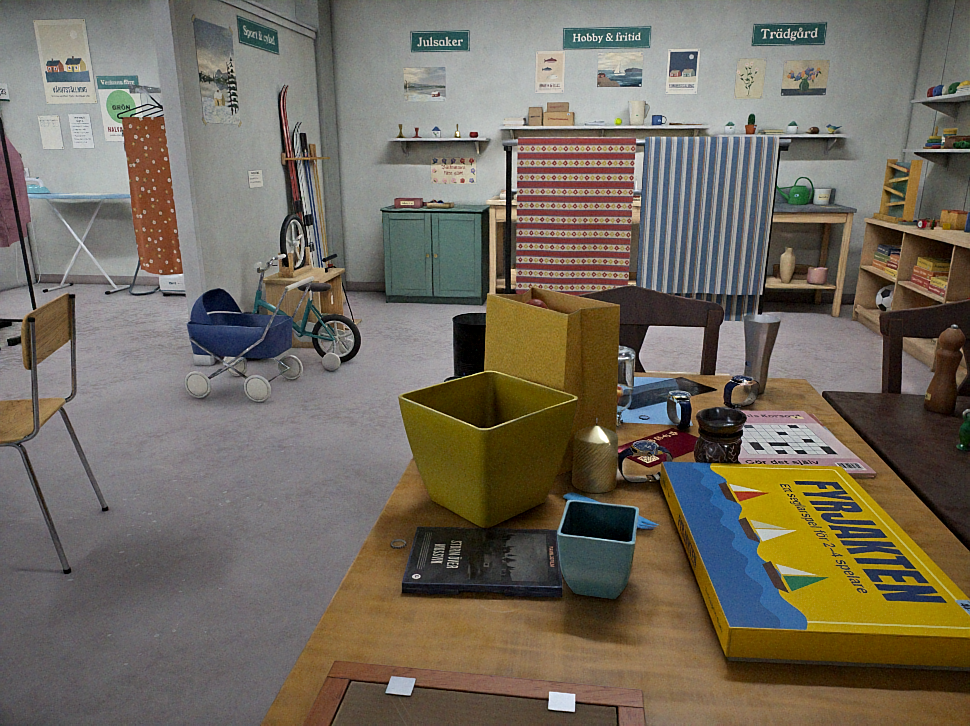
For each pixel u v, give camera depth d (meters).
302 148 5.551
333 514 2.579
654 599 0.834
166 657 1.853
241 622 1.990
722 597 0.765
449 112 6.090
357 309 5.891
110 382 4.043
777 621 0.726
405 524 1.001
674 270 3.235
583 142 3.149
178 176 4.036
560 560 0.818
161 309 5.891
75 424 3.424
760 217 3.120
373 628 0.784
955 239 4.018
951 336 1.414
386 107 6.148
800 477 1.046
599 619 0.799
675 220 3.170
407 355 4.573
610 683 0.703
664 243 3.206
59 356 4.551
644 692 0.691
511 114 6.027
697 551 0.858
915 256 4.684
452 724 0.628
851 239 5.946
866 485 1.118
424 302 6.117
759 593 0.772
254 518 2.551
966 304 1.568
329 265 5.222
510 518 1.018
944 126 5.085
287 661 1.838
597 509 0.874
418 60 6.004
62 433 3.316
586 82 5.877
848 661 0.720
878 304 5.249
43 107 6.559
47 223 6.883
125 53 6.318
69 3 6.259
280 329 3.752
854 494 0.994
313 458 3.047
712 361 1.679
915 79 5.552
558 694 0.661
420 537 0.940
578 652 0.746
